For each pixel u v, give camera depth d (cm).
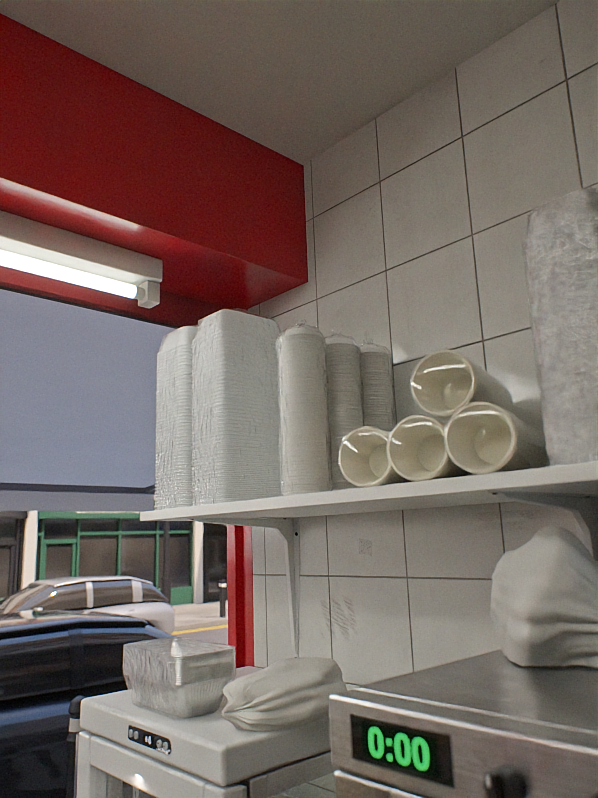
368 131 139.4
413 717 57.0
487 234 114.1
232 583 154.2
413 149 129.3
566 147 105.1
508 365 107.8
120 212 116.6
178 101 130.9
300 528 139.5
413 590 116.1
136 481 431.3
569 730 50.2
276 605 142.0
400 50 119.3
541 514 100.4
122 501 440.1
